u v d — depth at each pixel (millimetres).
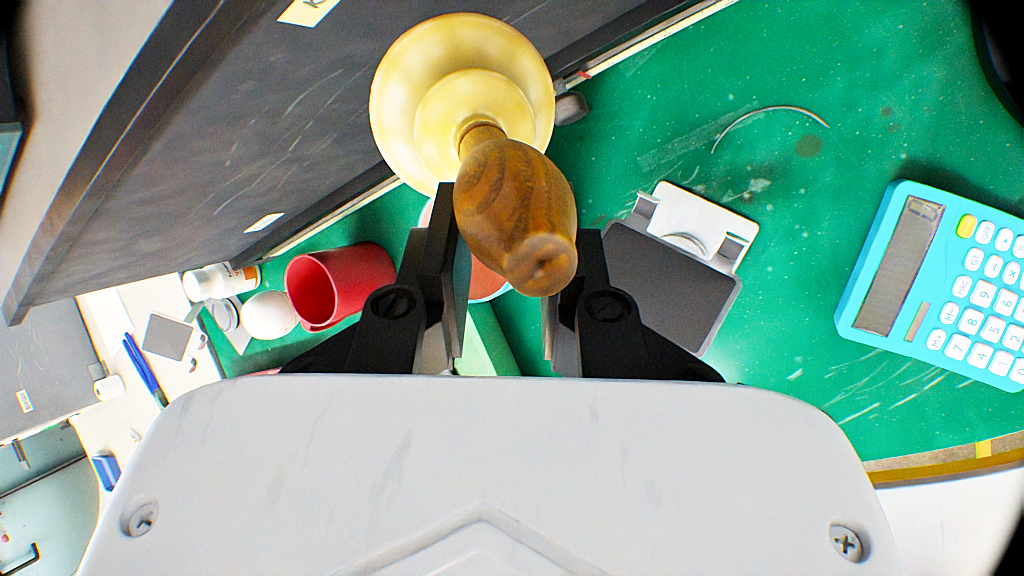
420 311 96
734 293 317
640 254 335
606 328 92
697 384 65
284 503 54
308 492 55
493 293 399
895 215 313
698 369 89
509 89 166
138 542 52
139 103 200
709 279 321
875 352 365
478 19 195
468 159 110
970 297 309
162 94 197
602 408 63
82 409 1109
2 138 256
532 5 281
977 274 304
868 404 377
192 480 57
